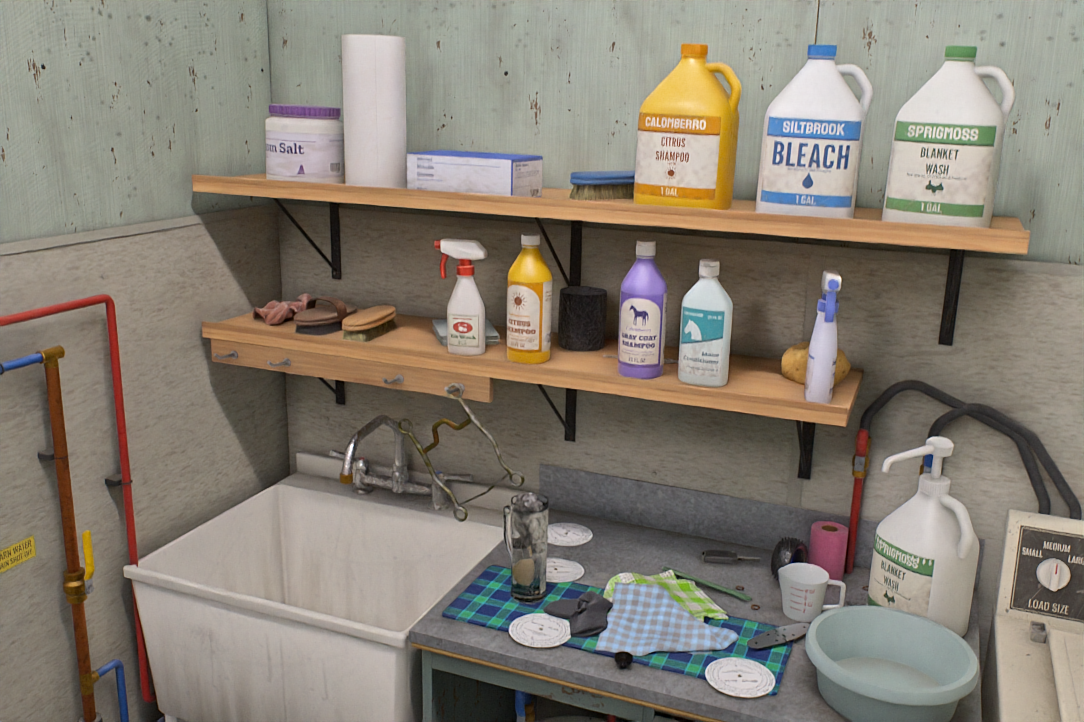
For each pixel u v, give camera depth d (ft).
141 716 6.769
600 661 5.268
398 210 7.123
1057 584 5.544
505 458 7.245
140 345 6.348
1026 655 5.339
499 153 6.063
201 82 6.601
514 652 5.332
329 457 7.785
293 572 7.754
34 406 5.647
